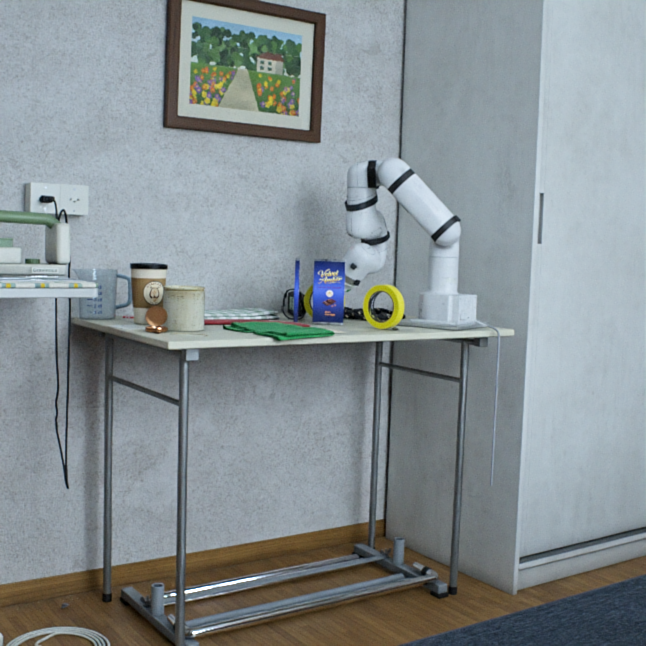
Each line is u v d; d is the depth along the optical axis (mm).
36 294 1868
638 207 2749
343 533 2941
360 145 2852
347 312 2597
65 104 2324
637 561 2861
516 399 2527
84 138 2360
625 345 2771
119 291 2452
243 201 2639
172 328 2092
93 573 2472
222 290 2627
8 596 2344
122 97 2407
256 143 2646
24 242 2298
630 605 2485
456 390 2727
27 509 2362
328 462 2892
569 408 2652
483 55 2603
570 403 2652
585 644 2227
